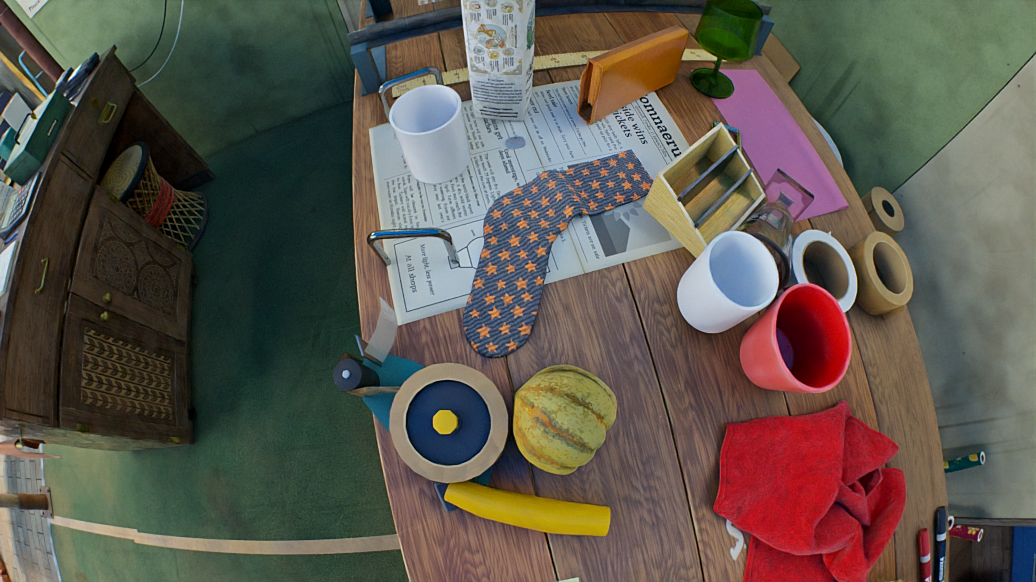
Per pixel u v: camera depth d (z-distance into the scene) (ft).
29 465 3.312
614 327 1.409
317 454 3.732
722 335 1.392
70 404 1.887
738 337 1.389
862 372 1.328
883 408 1.273
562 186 1.513
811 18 2.692
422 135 1.307
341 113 5.135
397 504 1.228
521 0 1.094
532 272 1.455
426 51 1.886
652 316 1.418
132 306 2.946
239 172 4.894
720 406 1.313
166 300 3.546
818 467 1.111
